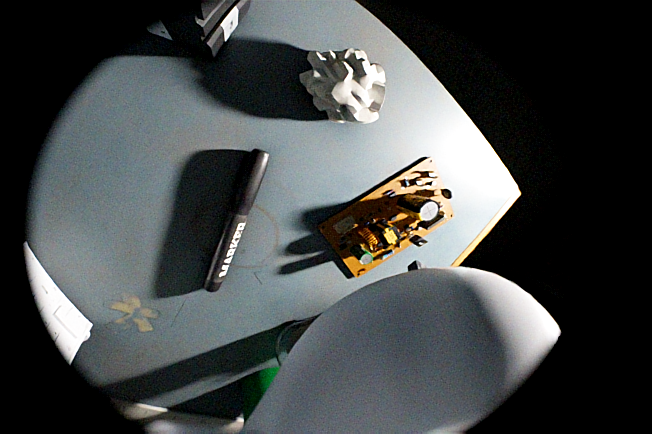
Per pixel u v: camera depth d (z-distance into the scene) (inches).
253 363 10.34
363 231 8.11
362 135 7.48
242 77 6.07
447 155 8.51
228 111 6.33
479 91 38.82
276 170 7.29
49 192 5.86
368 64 5.71
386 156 7.96
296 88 6.50
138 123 5.88
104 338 8.11
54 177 5.76
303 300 9.54
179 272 7.83
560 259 50.40
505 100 40.77
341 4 5.75
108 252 6.99
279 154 7.12
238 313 9.05
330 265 9.18
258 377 10.22
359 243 8.93
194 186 6.90
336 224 8.24
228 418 11.61
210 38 4.61
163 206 6.90
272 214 7.81
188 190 6.90
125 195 6.51
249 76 6.10
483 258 56.13
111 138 5.84
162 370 9.35
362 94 5.90
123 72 5.27
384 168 8.11
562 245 48.22
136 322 8.17
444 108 7.75
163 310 8.24
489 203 9.97
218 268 7.45
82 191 6.14
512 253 59.14
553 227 60.62
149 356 8.91
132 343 8.48
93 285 7.25
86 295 7.31
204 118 6.26
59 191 5.94
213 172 6.88
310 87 5.96
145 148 6.18
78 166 5.86
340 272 9.43
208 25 3.97
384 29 6.30
